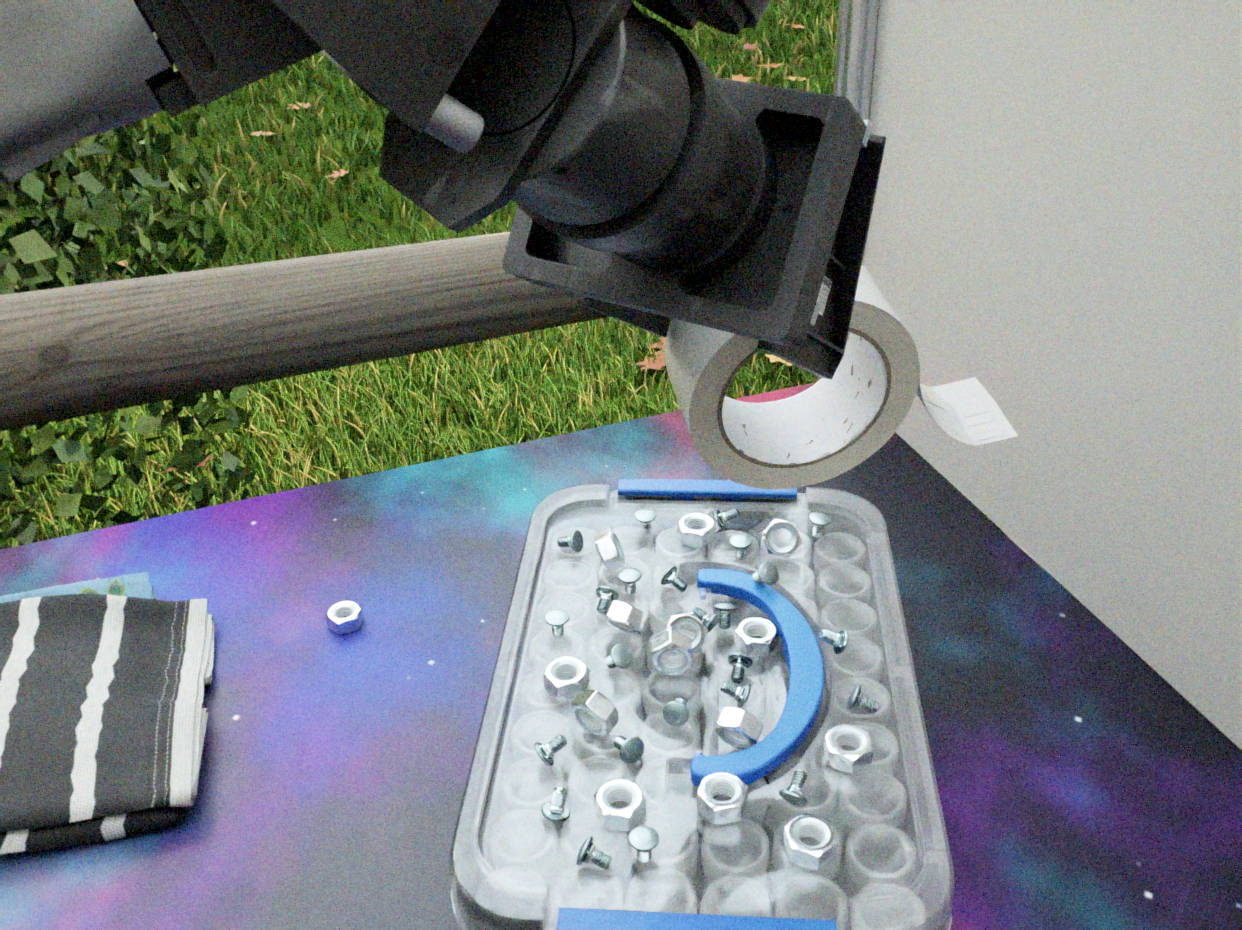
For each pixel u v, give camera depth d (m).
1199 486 0.595
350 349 0.874
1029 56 0.651
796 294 0.341
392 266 0.874
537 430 2.245
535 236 0.382
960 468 0.804
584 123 0.261
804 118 0.346
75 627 0.676
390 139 0.277
